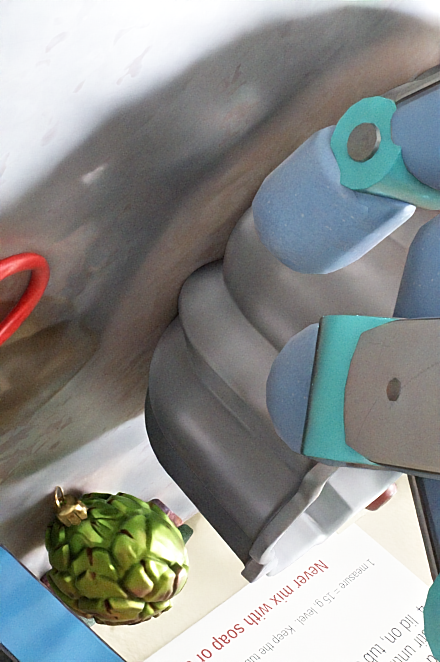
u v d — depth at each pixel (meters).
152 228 0.413
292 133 0.438
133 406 0.561
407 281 0.146
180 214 0.421
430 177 0.153
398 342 0.108
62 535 0.583
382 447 0.108
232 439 0.442
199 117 0.370
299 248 0.168
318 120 0.446
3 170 0.309
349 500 0.592
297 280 0.411
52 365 0.443
